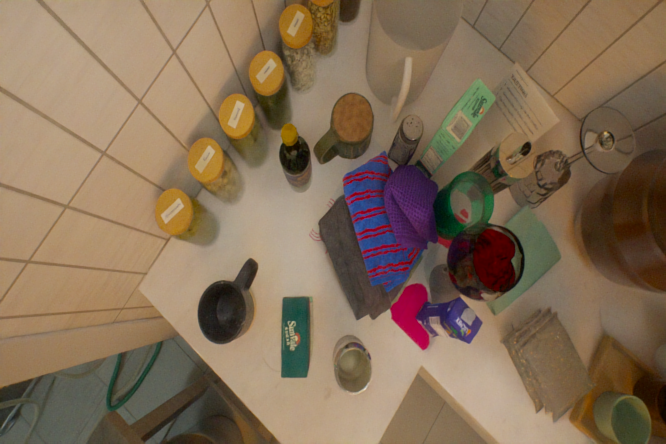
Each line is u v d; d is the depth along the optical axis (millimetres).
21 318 459
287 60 641
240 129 568
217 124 633
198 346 671
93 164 430
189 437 1258
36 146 353
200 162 561
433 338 667
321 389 659
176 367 1519
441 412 1486
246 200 704
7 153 332
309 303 559
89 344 625
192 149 565
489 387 656
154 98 462
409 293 678
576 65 639
